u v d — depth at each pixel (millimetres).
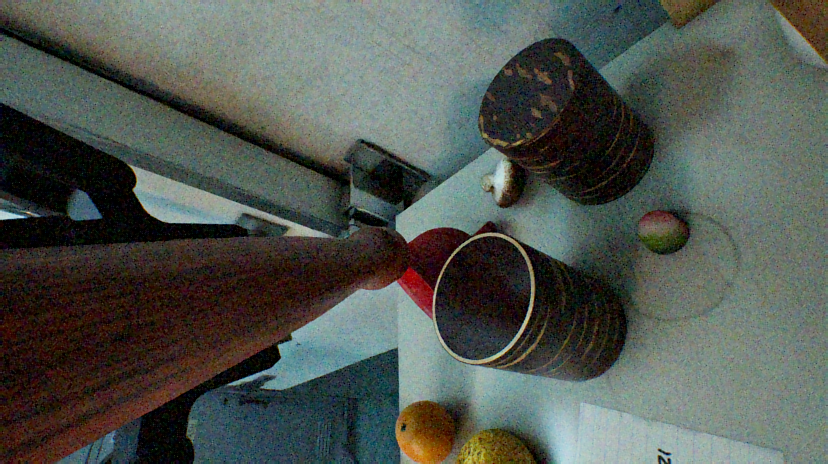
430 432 308
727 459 198
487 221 375
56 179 102
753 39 253
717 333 219
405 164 546
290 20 366
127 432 101
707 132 257
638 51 318
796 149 218
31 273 52
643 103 300
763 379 198
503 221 374
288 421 1539
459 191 439
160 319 66
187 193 440
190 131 430
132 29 365
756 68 246
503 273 218
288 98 442
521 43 397
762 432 192
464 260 246
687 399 220
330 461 1577
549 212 336
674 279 245
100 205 109
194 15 357
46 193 112
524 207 359
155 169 402
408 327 432
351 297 716
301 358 1069
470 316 227
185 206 461
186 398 105
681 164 264
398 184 568
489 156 419
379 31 380
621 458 235
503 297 213
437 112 470
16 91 334
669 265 250
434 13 367
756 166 230
